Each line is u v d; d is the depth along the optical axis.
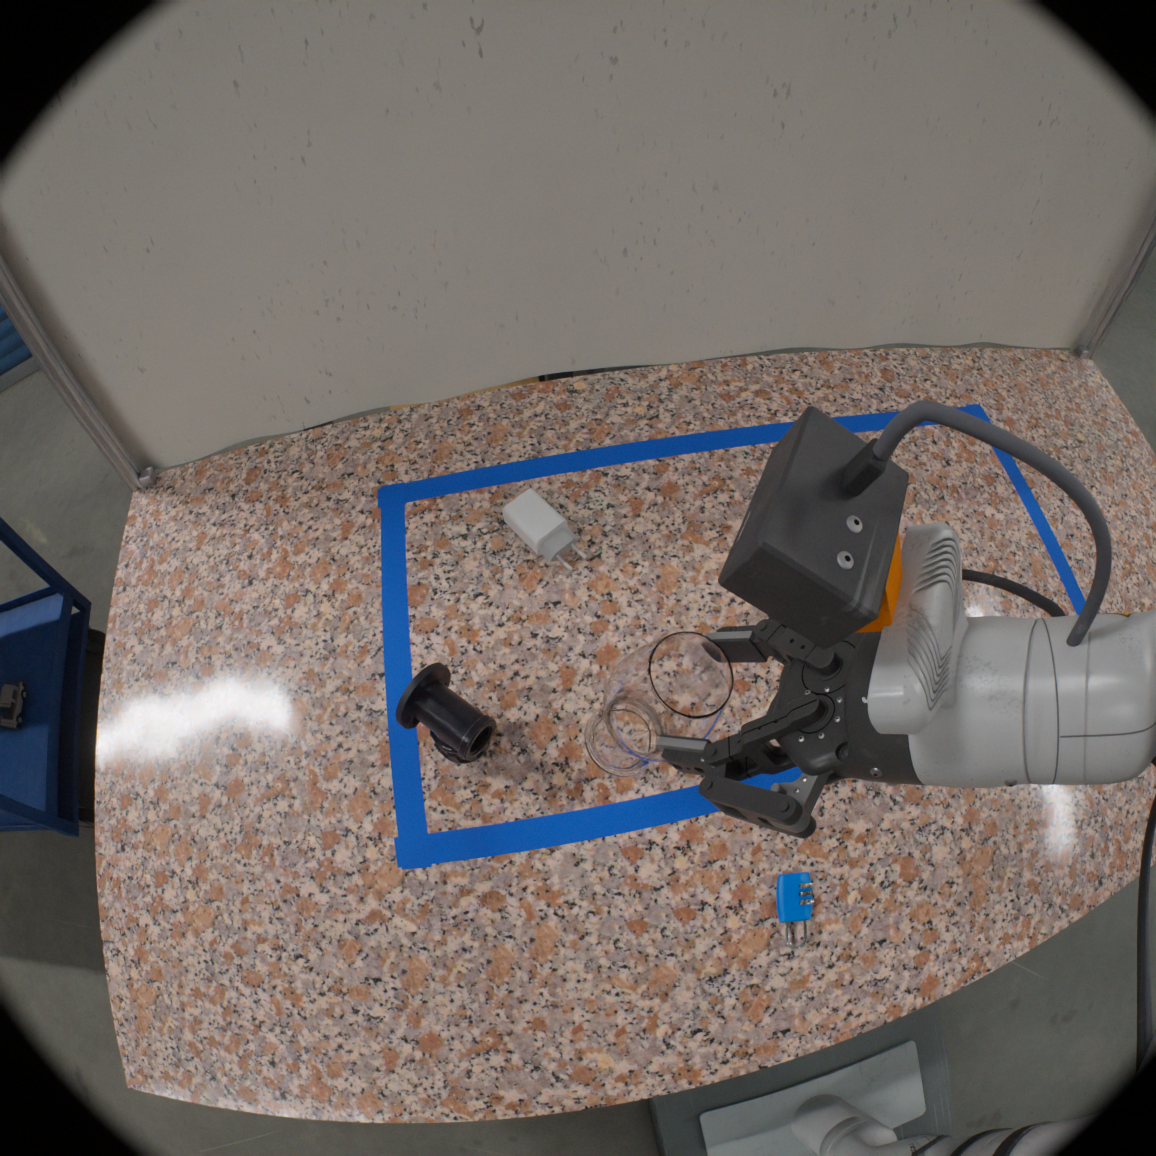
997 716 0.212
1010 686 0.210
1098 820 0.479
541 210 0.547
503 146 0.477
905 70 0.423
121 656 0.573
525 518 0.614
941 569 0.224
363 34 0.343
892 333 0.767
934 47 0.394
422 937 0.460
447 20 0.354
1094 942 0.996
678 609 0.599
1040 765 0.202
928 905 0.461
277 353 0.609
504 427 0.705
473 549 0.631
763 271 0.652
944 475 0.677
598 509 0.651
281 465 0.688
